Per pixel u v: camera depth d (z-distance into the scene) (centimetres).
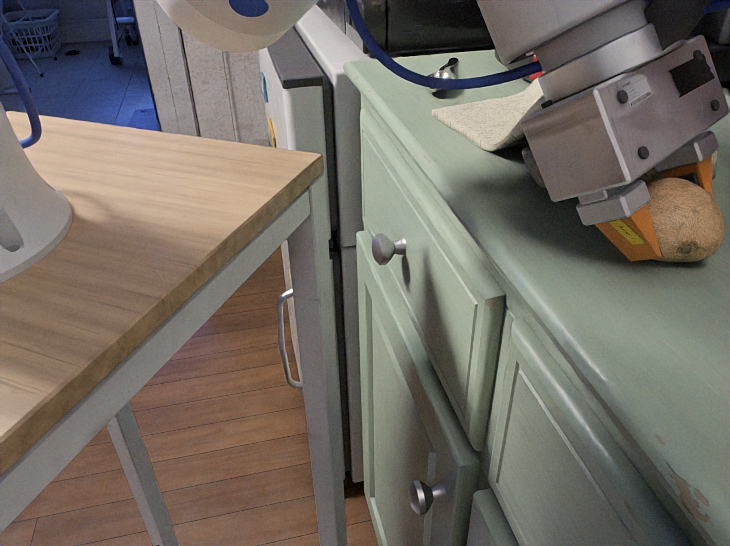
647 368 25.0
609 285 30.1
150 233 36.6
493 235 34.6
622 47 26.9
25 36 424.3
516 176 41.3
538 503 34.2
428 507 50.5
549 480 32.4
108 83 376.7
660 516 24.0
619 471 26.0
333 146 79.1
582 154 27.6
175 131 194.4
